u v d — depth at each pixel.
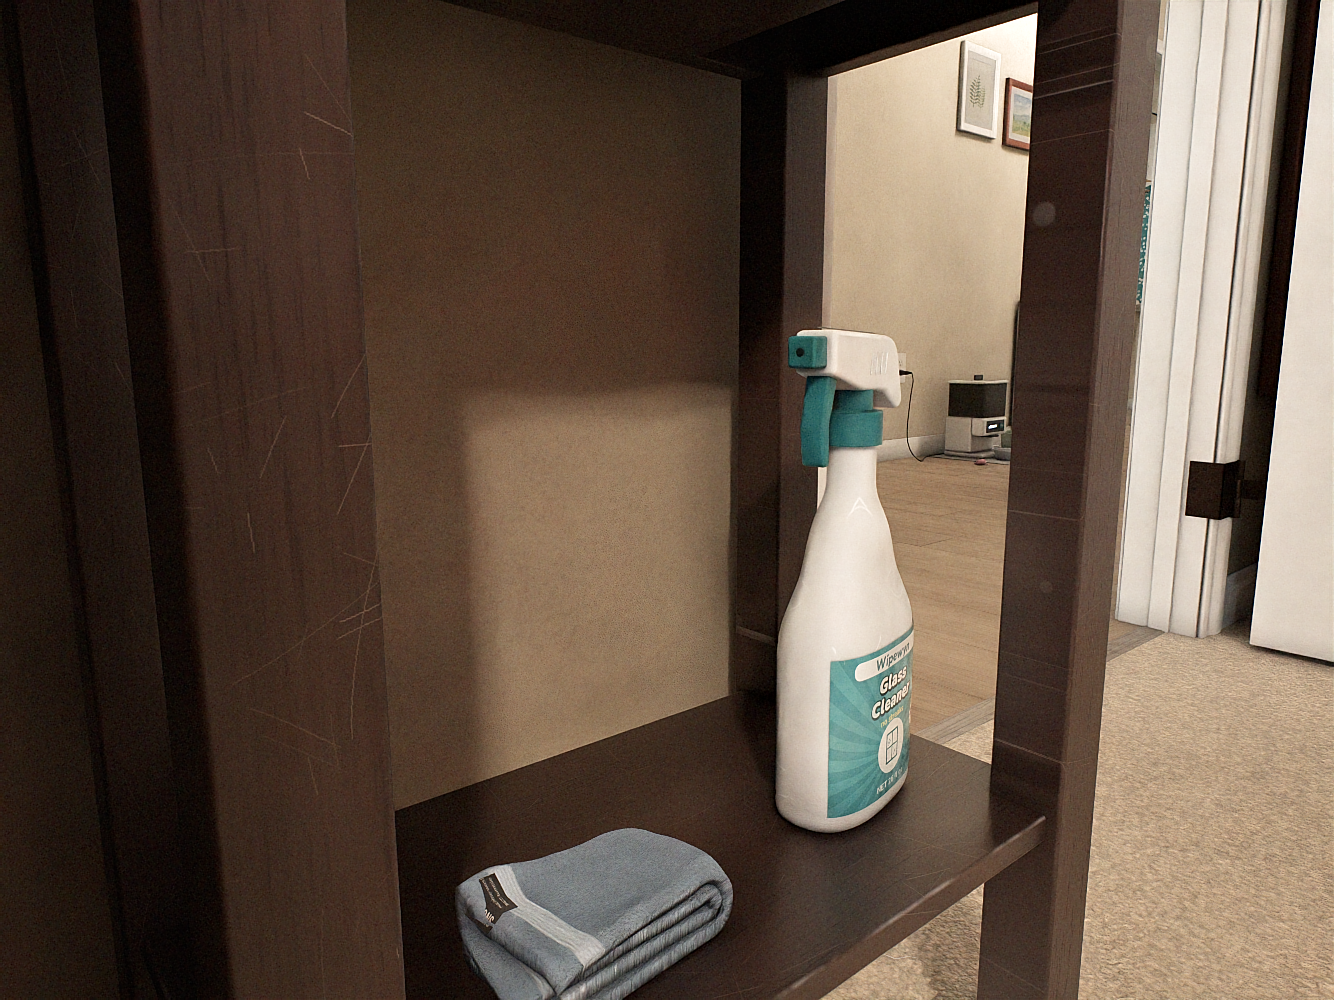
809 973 0.373
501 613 0.583
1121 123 0.434
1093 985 0.644
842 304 3.375
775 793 0.524
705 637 0.707
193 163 0.182
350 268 0.205
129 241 0.199
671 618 0.680
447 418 0.540
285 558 0.204
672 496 0.665
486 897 0.366
